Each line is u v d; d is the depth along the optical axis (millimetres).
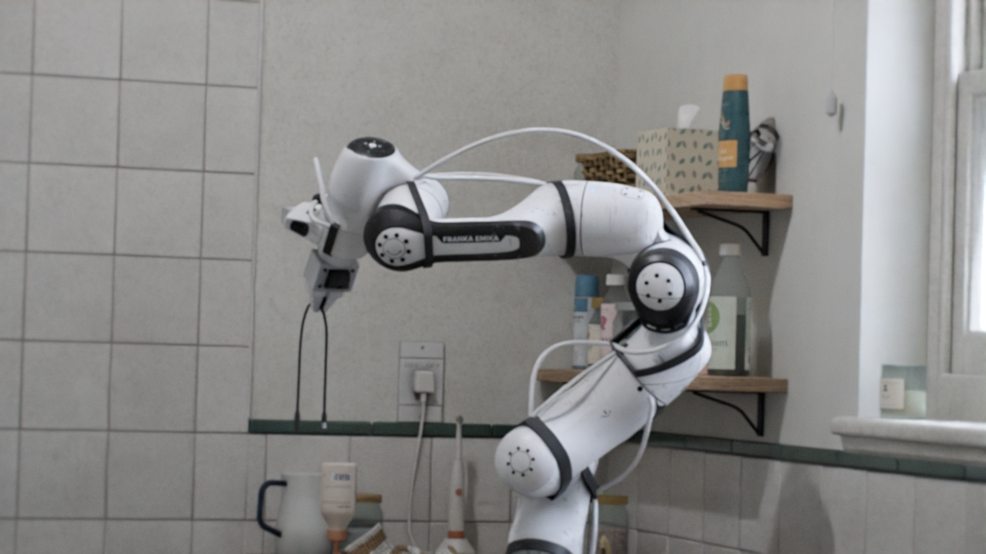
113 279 4753
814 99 4249
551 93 5030
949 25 4070
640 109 4953
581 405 3977
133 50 4770
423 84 4950
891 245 4085
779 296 4346
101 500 4737
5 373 4687
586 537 5027
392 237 3929
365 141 4017
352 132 4904
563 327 5028
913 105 4101
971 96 4039
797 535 4230
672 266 3882
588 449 3972
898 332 4086
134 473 4756
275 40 4861
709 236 4626
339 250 4053
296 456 4851
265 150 4852
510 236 3932
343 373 4890
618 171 4653
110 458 4743
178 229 4790
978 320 4025
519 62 5010
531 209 3947
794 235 4301
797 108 4308
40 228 4711
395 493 4909
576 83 5046
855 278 4089
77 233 4732
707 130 4505
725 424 4532
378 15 4925
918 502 3853
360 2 4914
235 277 4822
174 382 4782
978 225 4029
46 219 4715
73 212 4730
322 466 4545
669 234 4024
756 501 4382
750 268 4459
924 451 3821
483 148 4985
